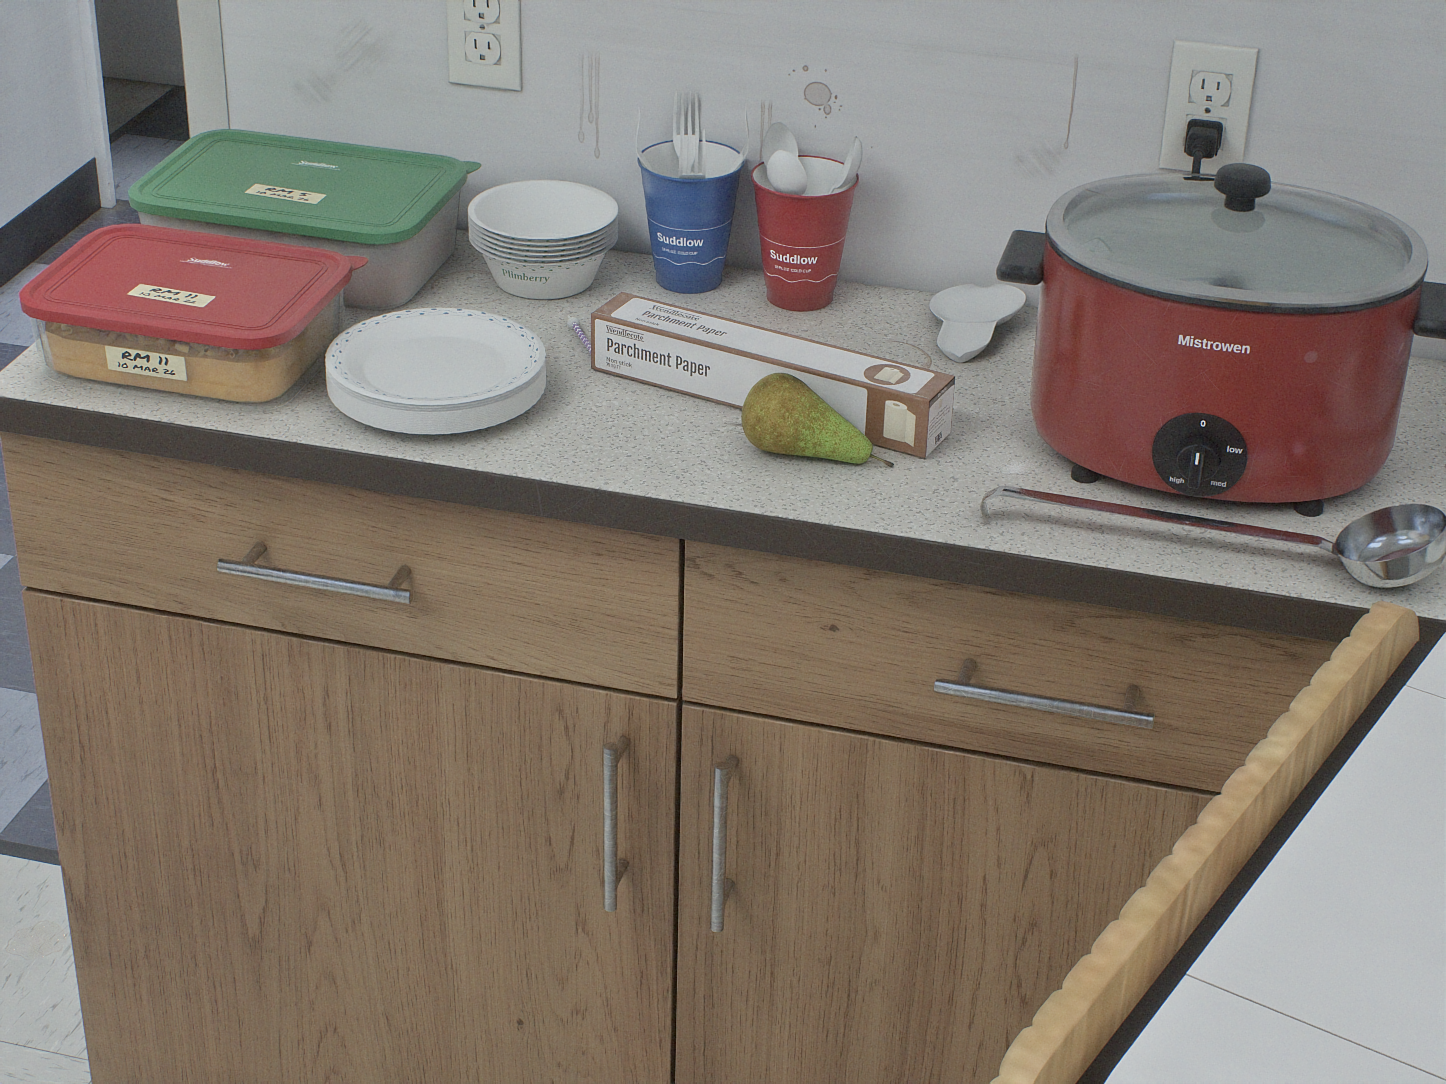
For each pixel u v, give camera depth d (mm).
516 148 2301
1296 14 2051
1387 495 1948
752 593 1965
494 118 2291
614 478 1943
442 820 2167
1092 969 1137
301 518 2046
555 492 1937
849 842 2062
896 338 2169
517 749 2106
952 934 2081
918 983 2116
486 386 2014
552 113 2273
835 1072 2191
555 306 2209
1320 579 1836
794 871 2092
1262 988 1128
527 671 2062
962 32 2134
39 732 3179
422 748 2133
